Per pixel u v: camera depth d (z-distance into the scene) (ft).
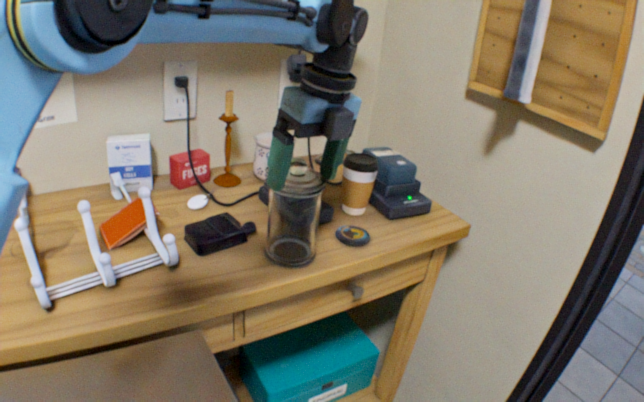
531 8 1.774
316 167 3.133
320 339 3.359
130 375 1.358
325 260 2.063
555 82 1.996
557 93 2.000
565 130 2.070
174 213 2.287
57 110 2.140
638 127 1.684
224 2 0.766
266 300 1.848
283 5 0.928
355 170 2.346
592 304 2.459
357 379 3.319
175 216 2.260
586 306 2.330
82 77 2.154
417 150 3.141
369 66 3.305
